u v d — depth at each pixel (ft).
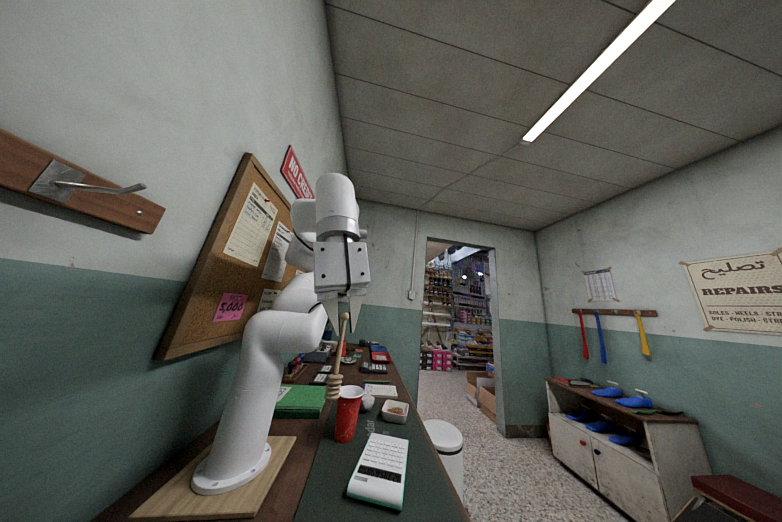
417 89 3.499
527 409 6.291
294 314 1.506
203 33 1.098
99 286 0.829
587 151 4.374
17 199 0.612
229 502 1.021
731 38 2.537
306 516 1.008
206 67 1.143
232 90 1.347
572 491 4.255
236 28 1.305
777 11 2.297
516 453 5.286
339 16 2.706
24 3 0.576
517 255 7.970
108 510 0.955
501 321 7.001
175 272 1.143
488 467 4.687
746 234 3.623
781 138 3.433
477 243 7.769
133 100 0.848
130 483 1.070
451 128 4.168
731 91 3.070
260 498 1.058
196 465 1.214
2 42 0.553
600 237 5.970
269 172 1.920
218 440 1.165
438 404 7.637
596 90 3.239
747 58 2.699
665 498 3.311
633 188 5.348
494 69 3.105
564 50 2.808
